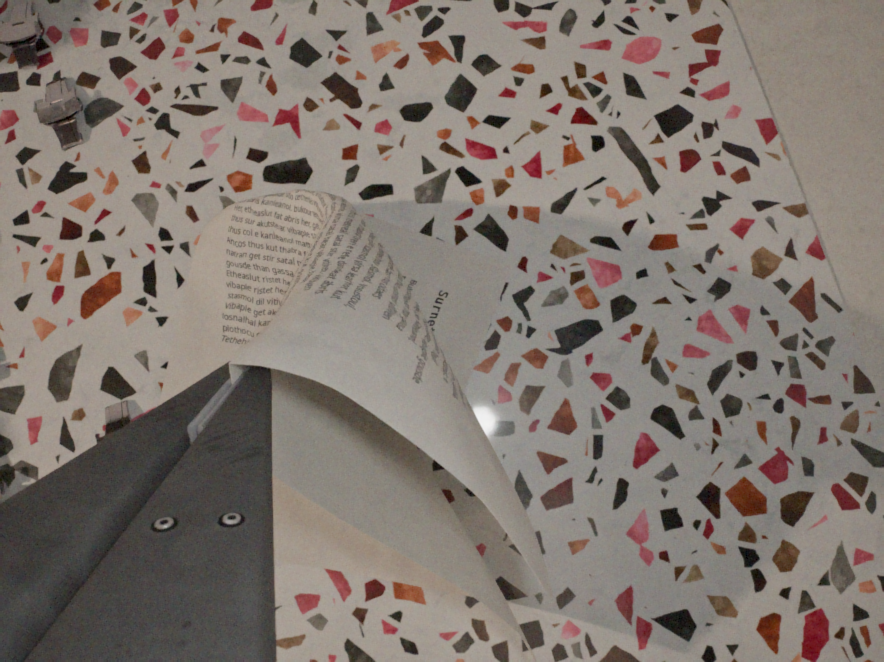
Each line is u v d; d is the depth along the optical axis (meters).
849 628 0.283
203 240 0.319
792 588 0.287
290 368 0.163
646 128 0.325
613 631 0.287
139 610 0.087
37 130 0.340
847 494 0.292
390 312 0.202
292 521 0.300
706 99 0.326
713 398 0.302
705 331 0.307
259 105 0.336
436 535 0.230
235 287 0.313
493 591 0.241
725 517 0.293
